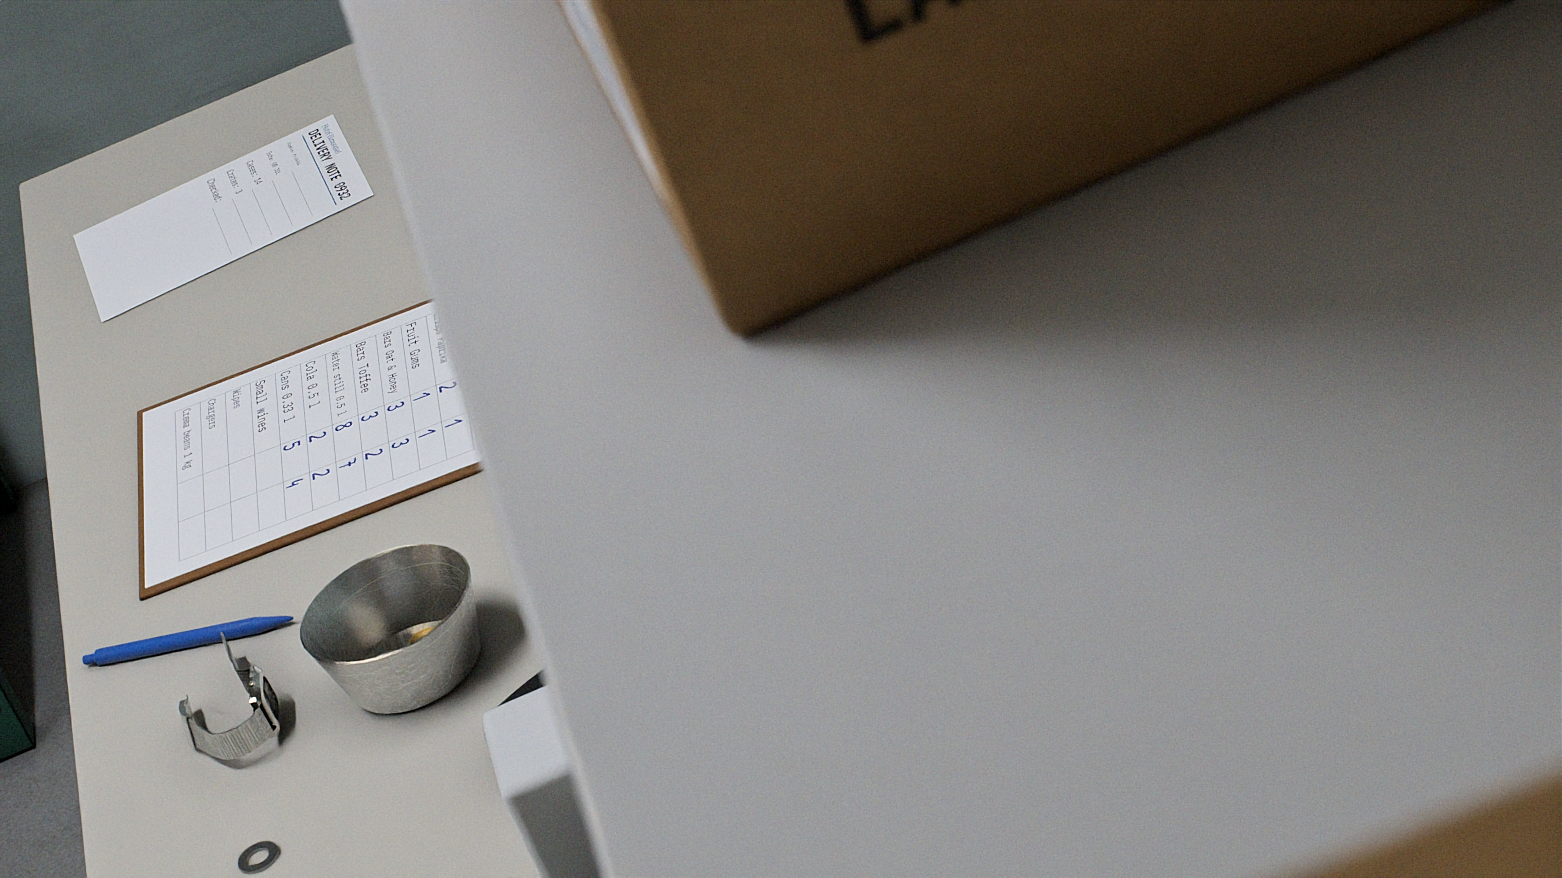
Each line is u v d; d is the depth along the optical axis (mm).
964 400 547
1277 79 581
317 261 2539
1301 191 562
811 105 563
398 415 2327
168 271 2599
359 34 720
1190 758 465
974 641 499
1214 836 452
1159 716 474
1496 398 504
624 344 593
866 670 502
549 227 632
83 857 3417
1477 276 529
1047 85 572
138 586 2274
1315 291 539
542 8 702
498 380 597
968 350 558
